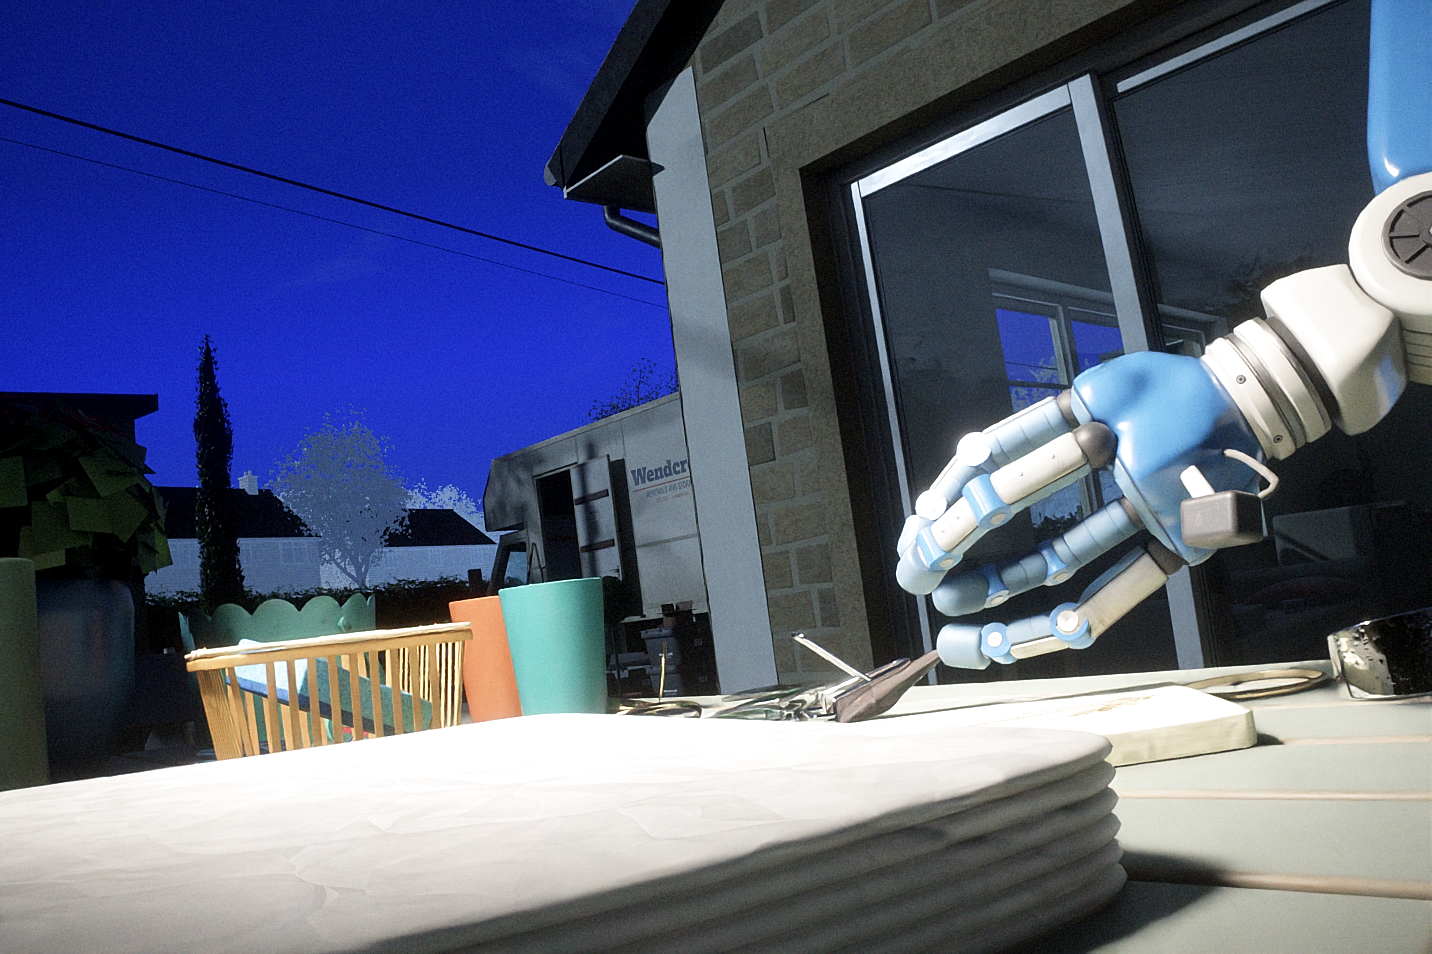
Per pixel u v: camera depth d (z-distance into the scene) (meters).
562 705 0.737
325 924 0.154
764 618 3.518
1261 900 0.208
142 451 0.854
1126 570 0.461
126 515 0.811
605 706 0.759
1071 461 0.448
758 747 0.299
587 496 13.907
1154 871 0.244
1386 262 0.418
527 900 0.160
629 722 0.418
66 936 0.157
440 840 0.213
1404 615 0.410
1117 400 0.453
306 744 0.671
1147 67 2.705
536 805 0.245
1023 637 0.478
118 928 0.160
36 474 0.748
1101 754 0.228
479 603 0.878
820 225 3.392
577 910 0.162
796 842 0.184
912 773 0.224
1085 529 0.524
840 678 3.285
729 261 3.629
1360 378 0.418
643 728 0.388
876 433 3.309
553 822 0.220
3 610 0.577
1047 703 0.475
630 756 0.314
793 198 3.395
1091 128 2.768
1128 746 0.369
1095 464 0.451
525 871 0.177
